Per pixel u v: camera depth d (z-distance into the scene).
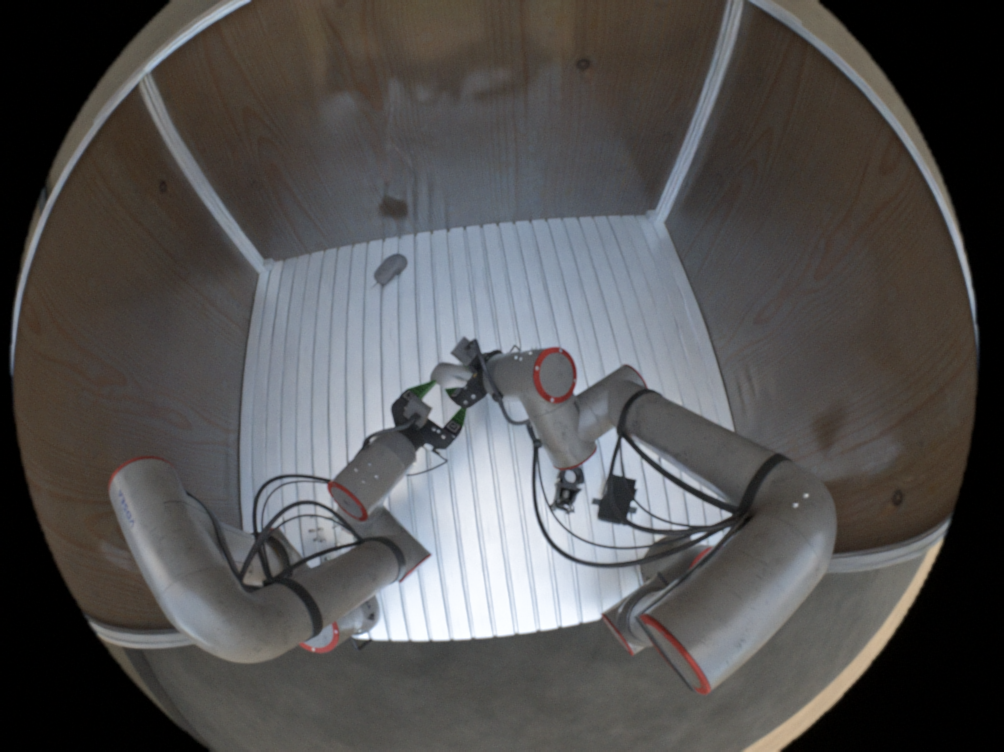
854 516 0.402
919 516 0.198
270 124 0.631
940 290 0.181
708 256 0.897
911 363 0.285
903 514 0.254
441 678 1.262
